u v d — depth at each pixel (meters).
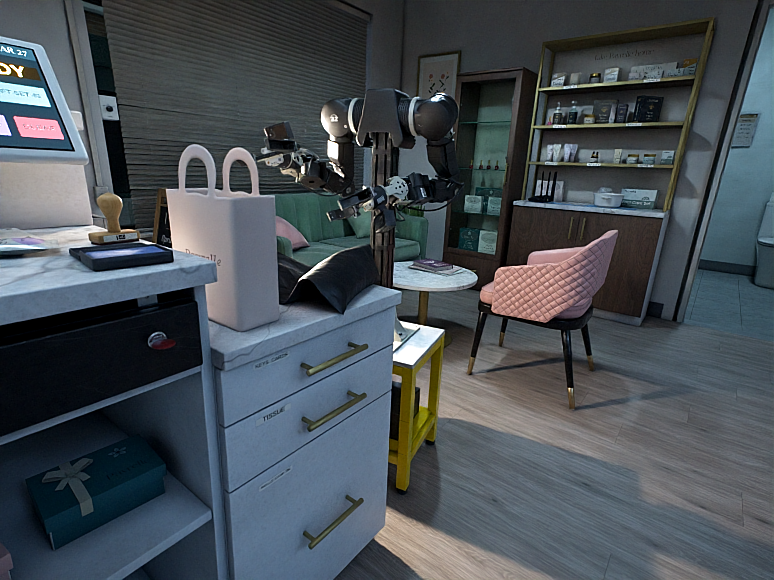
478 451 1.621
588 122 3.045
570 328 1.922
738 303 3.692
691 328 3.040
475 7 3.584
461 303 3.359
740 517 1.383
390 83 4.030
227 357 0.633
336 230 3.605
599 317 3.179
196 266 0.565
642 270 2.892
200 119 2.740
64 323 0.491
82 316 0.514
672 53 2.871
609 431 1.789
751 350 2.705
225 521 0.742
